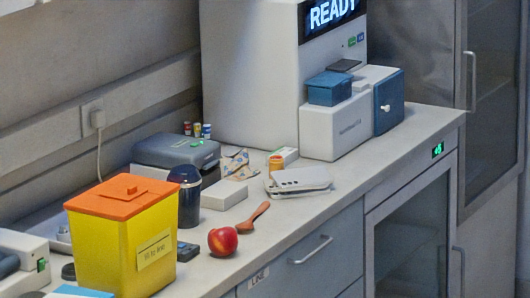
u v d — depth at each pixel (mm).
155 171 3301
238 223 3165
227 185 3306
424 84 4042
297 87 3529
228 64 3620
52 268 2957
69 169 3362
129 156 3571
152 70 3577
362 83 3664
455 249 3998
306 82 3538
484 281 4411
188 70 3703
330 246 3328
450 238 3983
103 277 2747
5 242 2849
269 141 3613
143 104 3544
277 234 3097
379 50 4093
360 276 3503
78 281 2789
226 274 2900
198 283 2862
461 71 3976
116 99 3441
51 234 3130
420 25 3999
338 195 3313
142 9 3574
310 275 3257
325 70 3645
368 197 3476
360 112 3628
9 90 3168
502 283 4559
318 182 3315
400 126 3792
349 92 3592
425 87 4042
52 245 3035
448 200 3951
